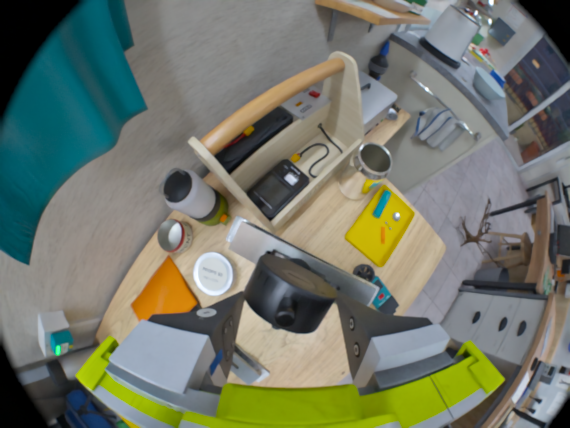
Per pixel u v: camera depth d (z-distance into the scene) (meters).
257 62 0.235
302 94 0.288
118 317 0.300
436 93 0.409
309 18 0.194
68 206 0.124
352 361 0.079
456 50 0.245
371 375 0.056
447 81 0.339
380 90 0.376
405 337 0.060
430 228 0.365
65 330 0.136
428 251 0.357
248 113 0.173
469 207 1.211
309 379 0.307
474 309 0.819
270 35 0.195
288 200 0.319
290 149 0.335
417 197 1.192
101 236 0.217
